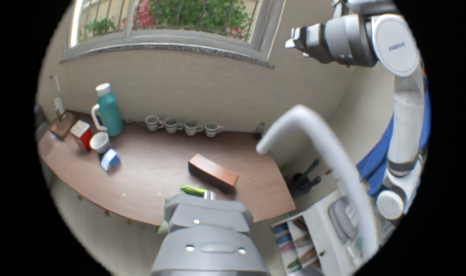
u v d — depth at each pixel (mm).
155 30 311
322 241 262
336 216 303
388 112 262
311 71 477
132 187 229
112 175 219
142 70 351
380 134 311
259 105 543
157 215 199
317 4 274
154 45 298
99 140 259
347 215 266
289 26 346
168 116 491
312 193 731
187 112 498
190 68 396
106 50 234
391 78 216
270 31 366
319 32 135
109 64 284
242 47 394
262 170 423
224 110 526
